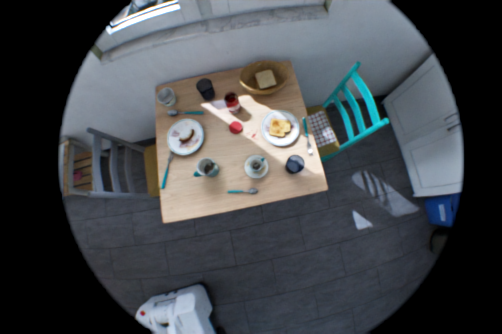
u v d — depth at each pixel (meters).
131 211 1.524
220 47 0.833
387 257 1.424
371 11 0.738
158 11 0.626
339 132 1.684
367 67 1.205
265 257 1.442
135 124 1.315
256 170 0.824
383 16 0.767
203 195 0.822
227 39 0.797
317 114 1.217
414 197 1.538
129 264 1.417
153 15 0.622
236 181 0.836
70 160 1.172
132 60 0.765
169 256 1.441
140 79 0.897
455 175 1.043
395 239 1.458
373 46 0.995
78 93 0.818
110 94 0.931
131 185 0.999
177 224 1.502
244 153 0.866
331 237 1.474
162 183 0.823
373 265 1.413
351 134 1.046
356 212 1.518
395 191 1.554
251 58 0.949
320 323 1.310
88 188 1.366
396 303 1.318
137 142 1.604
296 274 1.409
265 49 0.905
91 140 1.351
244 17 0.725
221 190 0.827
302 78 1.218
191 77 0.989
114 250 1.442
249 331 1.301
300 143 0.876
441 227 1.464
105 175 1.598
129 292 1.356
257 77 0.913
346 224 1.496
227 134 0.888
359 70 1.229
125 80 0.870
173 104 0.921
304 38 0.874
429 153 1.279
